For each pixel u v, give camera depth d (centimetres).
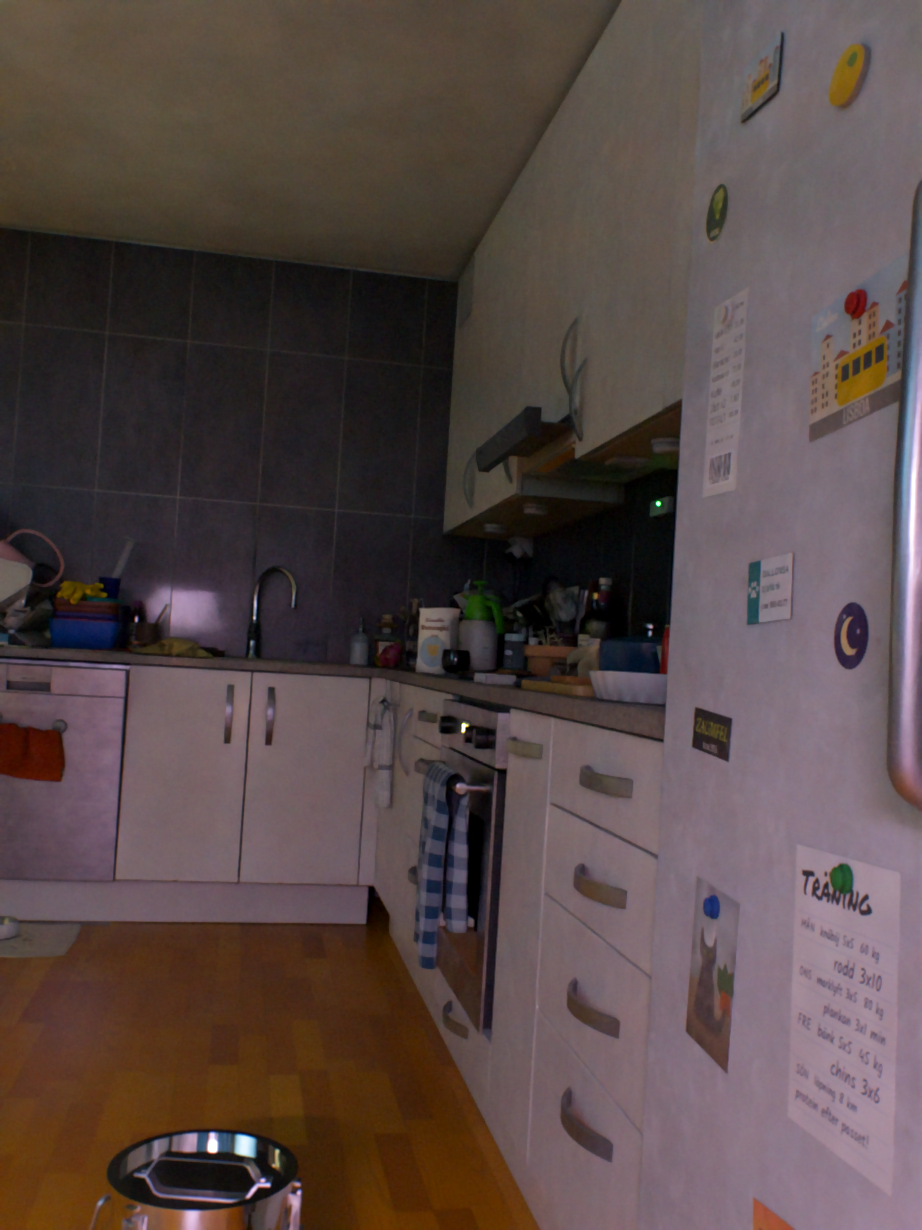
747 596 104.4
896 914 78.1
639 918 140.5
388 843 368.3
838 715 87.4
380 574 461.3
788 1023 92.0
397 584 462.4
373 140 347.4
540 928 184.4
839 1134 83.3
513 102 318.6
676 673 120.6
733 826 104.4
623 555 345.5
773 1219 92.2
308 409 457.6
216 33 292.0
